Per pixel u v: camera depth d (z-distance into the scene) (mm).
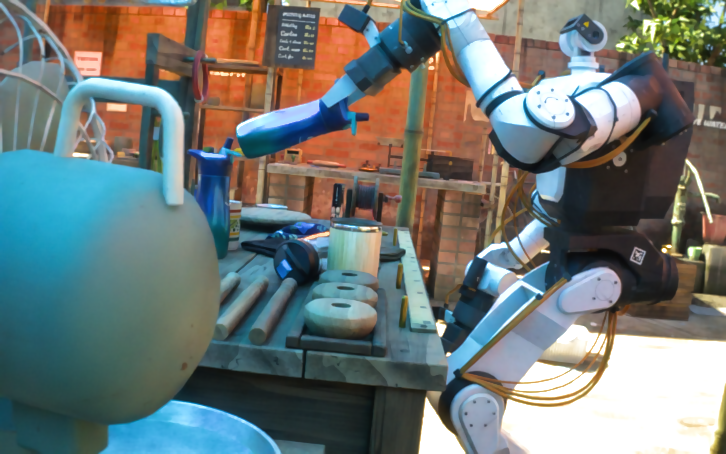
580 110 1005
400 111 6334
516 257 1508
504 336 1345
